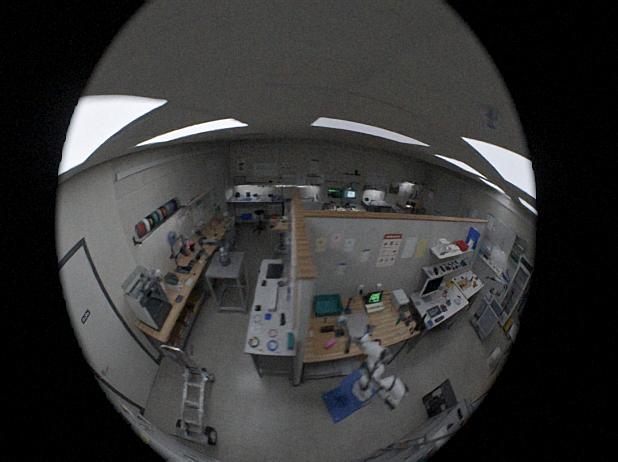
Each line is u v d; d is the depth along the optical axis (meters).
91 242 0.626
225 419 1.070
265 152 5.196
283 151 5.211
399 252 1.746
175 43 0.110
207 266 2.561
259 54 0.221
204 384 1.417
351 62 0.232
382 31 0.114
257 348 1.362
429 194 5.356
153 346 1.360
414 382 1.328
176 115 0.522
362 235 1.624
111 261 0.932
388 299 1.884
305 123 1.307
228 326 2.384
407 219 1.569
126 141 0.561
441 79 0.148
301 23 0.135
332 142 5.135
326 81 0.358
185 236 2.767
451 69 0.103
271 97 0.535
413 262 1.835
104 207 0.842
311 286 0.863
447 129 0.399
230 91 0.413
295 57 0.240
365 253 1.714
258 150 5.157
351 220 1.554
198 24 0.095
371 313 1.710
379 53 0.172
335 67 0.268
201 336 2.092
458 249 1.604
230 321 2.480
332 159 5.355
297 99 0.566
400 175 5.575
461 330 1.687
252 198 5.369
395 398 0.573
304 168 5.453
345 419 1.162
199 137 1.956
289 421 1.191
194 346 1.894
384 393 0.726
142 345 1.147
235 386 1.526
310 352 1.357
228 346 2.060
